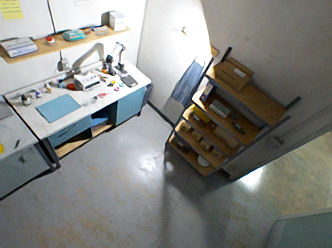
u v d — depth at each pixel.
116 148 2.861
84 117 2.093
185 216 2.579
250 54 1.857
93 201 2.364
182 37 2.274
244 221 2.779
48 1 1.550
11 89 1.842
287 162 3.728
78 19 1.857
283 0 1.478
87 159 2.641
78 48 2.089
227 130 2.070
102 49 2.362
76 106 2.044
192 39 2.198
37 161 2.008
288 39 1.589
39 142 2.394
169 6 2.170
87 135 2.635
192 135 2.752
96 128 2.737
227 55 2.010
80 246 2.076
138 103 2.912
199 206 2.714
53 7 1.616
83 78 2.167
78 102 2.085
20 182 2.042
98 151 2.753
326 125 1.742
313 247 2.005
